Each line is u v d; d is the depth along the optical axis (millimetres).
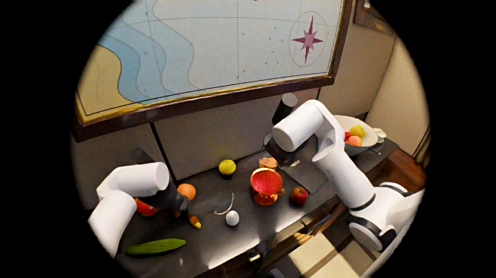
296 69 618
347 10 550
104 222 208
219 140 651
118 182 319
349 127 917
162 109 443
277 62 559
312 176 687
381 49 867
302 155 794
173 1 325
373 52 841
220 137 645
